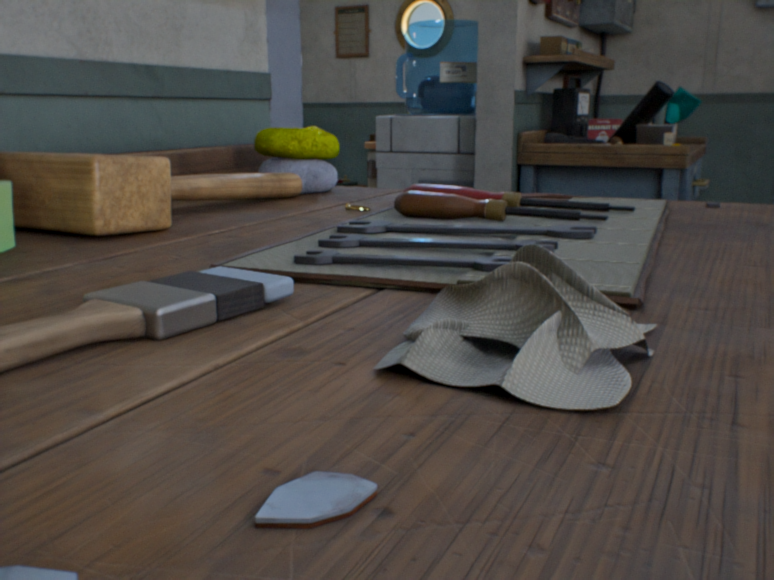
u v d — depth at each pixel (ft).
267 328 1.095
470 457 0.683
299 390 0.847
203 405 0.806
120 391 0.853
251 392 0.842
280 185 2.578
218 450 0.699
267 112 3.254
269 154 2.787
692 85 9.074
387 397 0.826
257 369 0.916
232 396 0.831
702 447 0.703
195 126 2.851
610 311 0.925
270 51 3.231
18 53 2.157
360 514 0.588
